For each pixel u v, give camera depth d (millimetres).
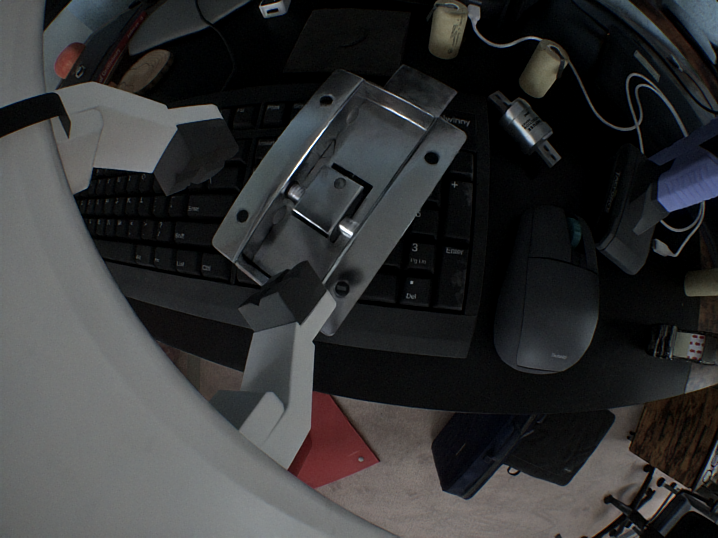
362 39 177
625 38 144
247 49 200
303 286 67
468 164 145
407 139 148
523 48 175
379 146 150
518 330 132
